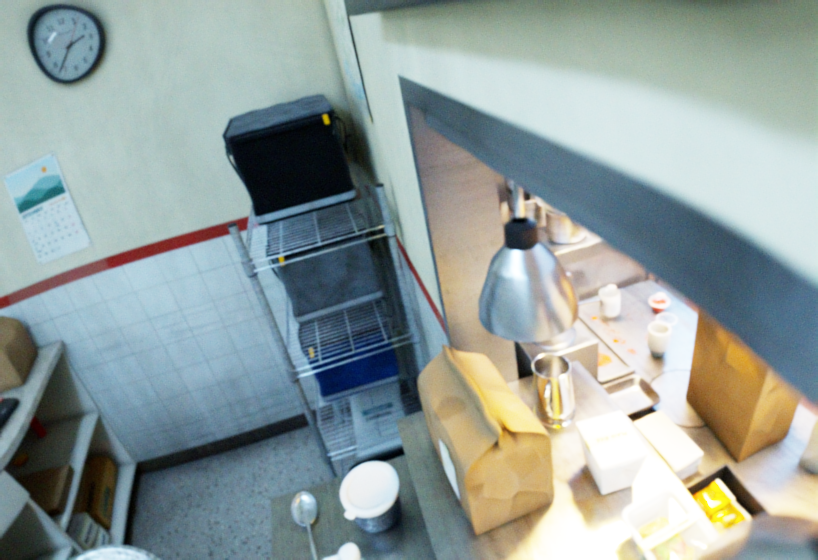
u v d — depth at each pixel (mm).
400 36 779
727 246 228
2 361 1789
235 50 1809
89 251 2013
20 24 1556
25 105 1671
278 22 1799
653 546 735
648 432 1120
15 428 1605
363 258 1757
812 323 178
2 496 1456
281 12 1785
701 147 229
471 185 965
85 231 1968
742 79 183
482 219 1005
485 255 1046
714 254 239
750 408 951
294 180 1569
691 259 259
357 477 1154
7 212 1831
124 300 2148
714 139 217
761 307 211
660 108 251
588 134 330
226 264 2182
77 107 1744
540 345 1303
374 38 1008
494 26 424
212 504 2364
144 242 2055
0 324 1897
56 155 1801
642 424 1143
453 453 867
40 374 1913
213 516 2298
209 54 1793
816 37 151
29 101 1669
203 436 2582
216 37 1772
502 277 711
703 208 241
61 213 1906
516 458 844
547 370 1106
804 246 175
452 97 601
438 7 555
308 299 1777
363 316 1959
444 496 991
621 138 295
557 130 370
